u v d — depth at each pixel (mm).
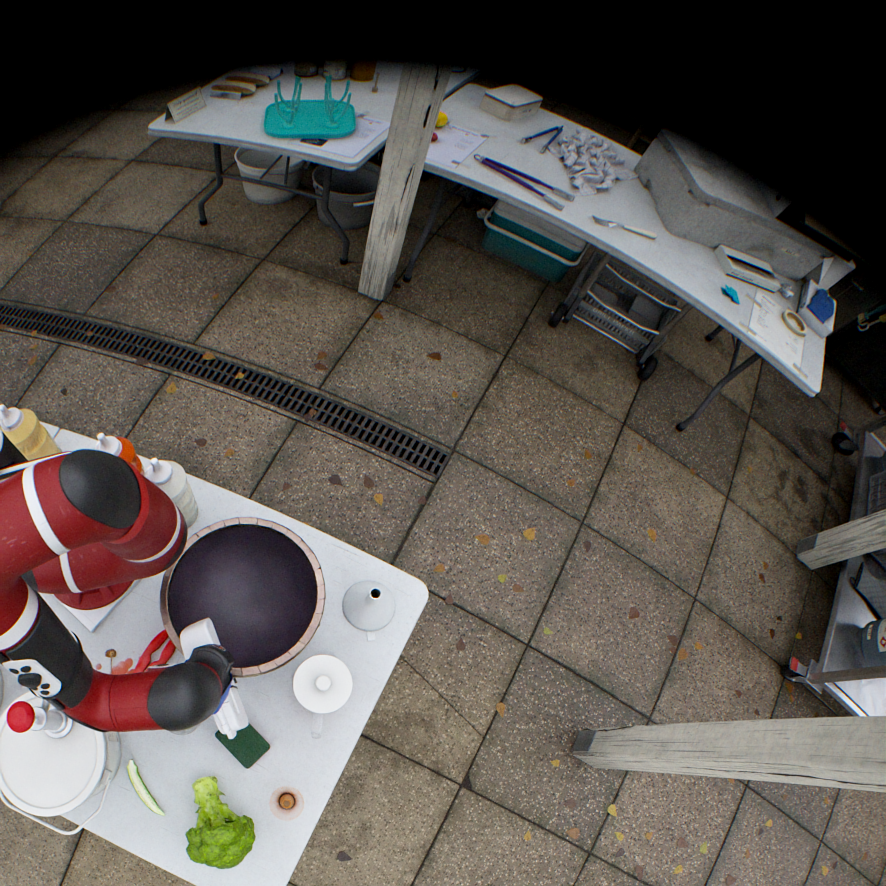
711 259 1339
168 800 1341
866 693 2001
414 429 2041
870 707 2007
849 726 909
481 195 1894
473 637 2112
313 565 1189
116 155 1784
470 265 1995
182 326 1931
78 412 1929
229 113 1168
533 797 2169
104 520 596
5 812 2022
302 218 1923
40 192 1771
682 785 2216
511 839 2172
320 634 1342
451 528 2078
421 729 2121
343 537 2052
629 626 2155
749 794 2246
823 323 1314
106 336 1907
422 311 2001
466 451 2060
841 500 2206
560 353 2056
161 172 1825
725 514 2158
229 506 1304
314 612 1196
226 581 1287
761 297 1362
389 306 1989
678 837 2229
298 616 1271
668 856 2231
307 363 1987
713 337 2055
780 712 2236
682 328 2085
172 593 1199
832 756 933
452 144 1242
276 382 1999
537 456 2082
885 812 2331
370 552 2063
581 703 2160
